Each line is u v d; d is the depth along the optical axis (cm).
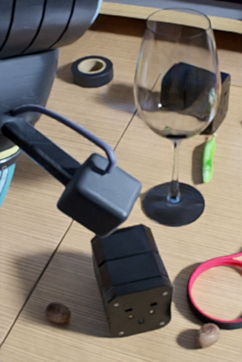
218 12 82.2
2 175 31.0
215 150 70.3
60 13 24.0
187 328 52.0
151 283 47.6
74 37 26.3
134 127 74.5
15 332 52.7
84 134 23.1
